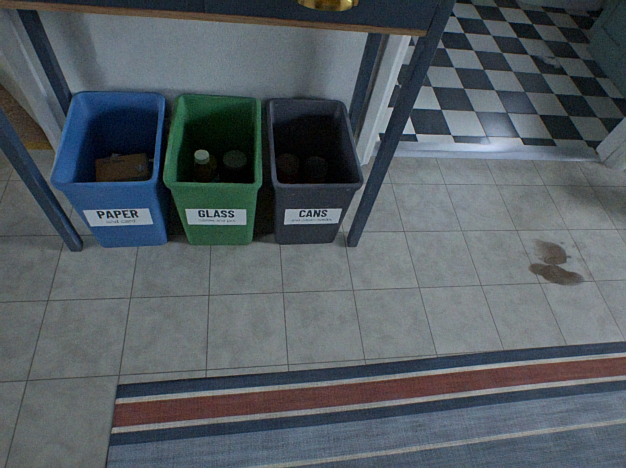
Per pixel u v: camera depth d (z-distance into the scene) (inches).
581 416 41.38
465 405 40.46
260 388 38.74
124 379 37.70
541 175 60.79
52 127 46.06
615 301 50.01
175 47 40.44
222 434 36.17
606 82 77.78
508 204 56.57
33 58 39.77
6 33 36.83
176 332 40.74
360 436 37.61
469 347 44.08
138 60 41.16
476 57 76.14
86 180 41.95
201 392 37.86
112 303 41.46
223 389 38.26
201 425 36.34
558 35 85.48
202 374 38.89
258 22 25.37
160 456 34.61
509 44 80.51
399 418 38.95
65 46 39.13
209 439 35.82
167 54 40.96
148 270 43.98
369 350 42.41
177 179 40.94
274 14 24.90
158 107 43.73
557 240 54.18
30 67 39.95
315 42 41.56
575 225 56.13
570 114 70.23
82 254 43.95
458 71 72.73
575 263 52.44
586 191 60.23
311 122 47.57
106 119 44.06
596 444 40.04
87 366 37.87
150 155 46.94
